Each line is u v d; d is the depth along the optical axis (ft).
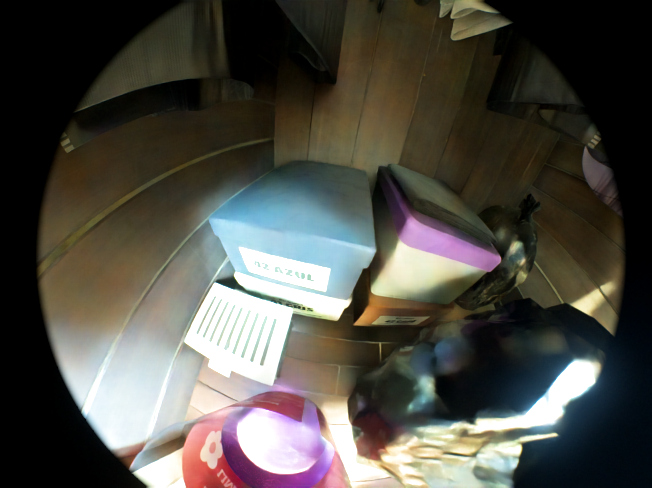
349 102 0.812
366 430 0.298
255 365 0.512
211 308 0.646
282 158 1.252
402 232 0.504
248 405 0.277
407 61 0.441
